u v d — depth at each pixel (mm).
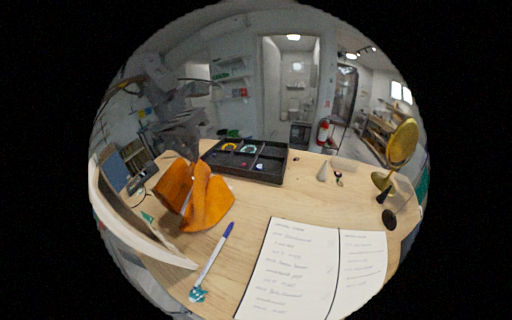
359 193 244
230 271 142
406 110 814
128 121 1344
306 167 344
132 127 1491
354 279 93
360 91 2453
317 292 98
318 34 709
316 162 363
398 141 157
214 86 1715
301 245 167
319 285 107
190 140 198
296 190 275
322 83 1184
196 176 215
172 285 101
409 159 162
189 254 158
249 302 98
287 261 148
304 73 2909
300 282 118
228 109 1950
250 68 1368
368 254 118
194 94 172
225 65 1412
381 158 1697
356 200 229
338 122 1549
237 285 124
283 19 665
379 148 1839
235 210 239
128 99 1128
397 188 224
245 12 610
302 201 248
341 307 55
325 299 83
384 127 1507
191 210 234
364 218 187
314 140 1767
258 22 785
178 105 146
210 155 413
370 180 275
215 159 388
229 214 231
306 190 272
